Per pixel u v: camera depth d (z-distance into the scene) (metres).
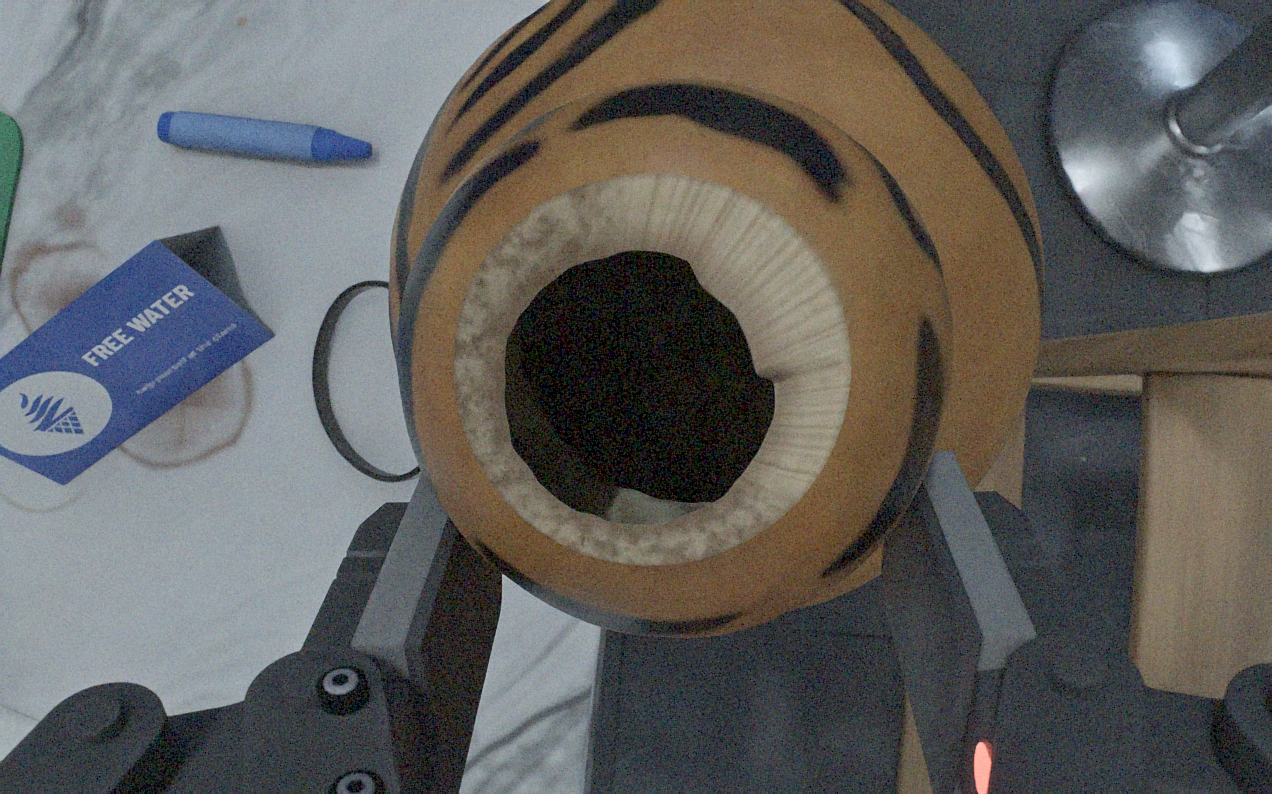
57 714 0.079
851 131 0.132
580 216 0.088
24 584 0.340
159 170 0.350
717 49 0.136
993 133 0.151
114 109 0.354
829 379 0.086
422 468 0.102
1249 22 1.062
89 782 0.073
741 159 0.087
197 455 0.338
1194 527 0.518
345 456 0.326
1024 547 0.107
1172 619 0.514
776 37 0.138
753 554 0.088
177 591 0.335
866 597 1.038
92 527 0.339
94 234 0.350
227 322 0.323
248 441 0.338
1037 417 1.041
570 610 0.100
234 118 0.338
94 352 0.302
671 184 0.086
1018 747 0.075
